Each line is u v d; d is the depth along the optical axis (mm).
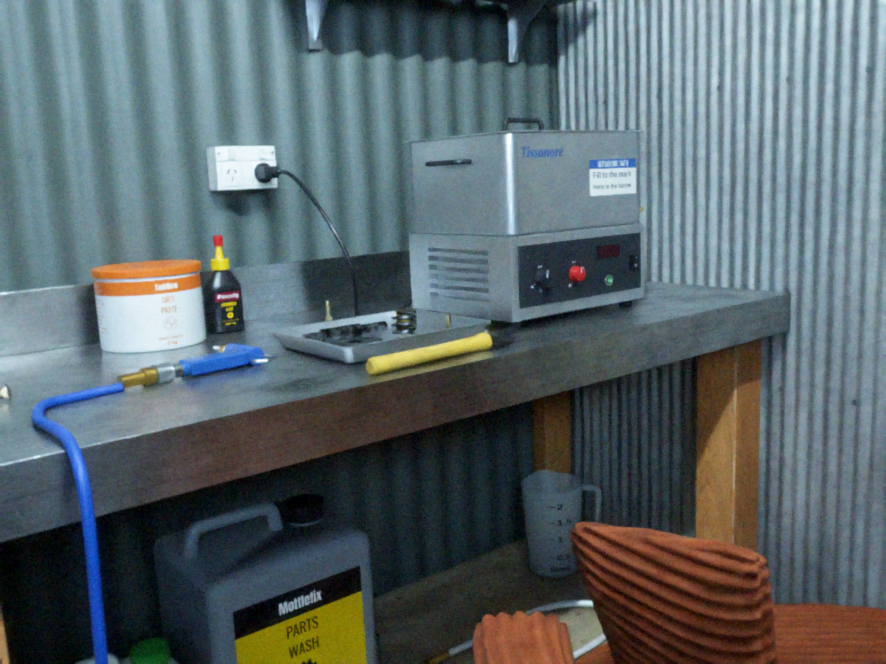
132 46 1428
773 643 951
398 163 1792
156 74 1467
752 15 1632
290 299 1648
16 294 1343
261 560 1323
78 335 1409
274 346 1325
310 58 1645
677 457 1932
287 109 1618
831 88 1539
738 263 1737
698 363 1707
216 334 1460
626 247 1509
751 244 1707
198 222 1541
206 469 925
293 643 1345
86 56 1384
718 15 1693
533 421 2114
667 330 1410
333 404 1018
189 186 1516
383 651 1652
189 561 1334
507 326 1392
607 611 1123
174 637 1405
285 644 1336
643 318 1427
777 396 1714
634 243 1521
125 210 1460
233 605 1272
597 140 1436
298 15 1623
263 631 1308
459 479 1999
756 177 1681
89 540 812
